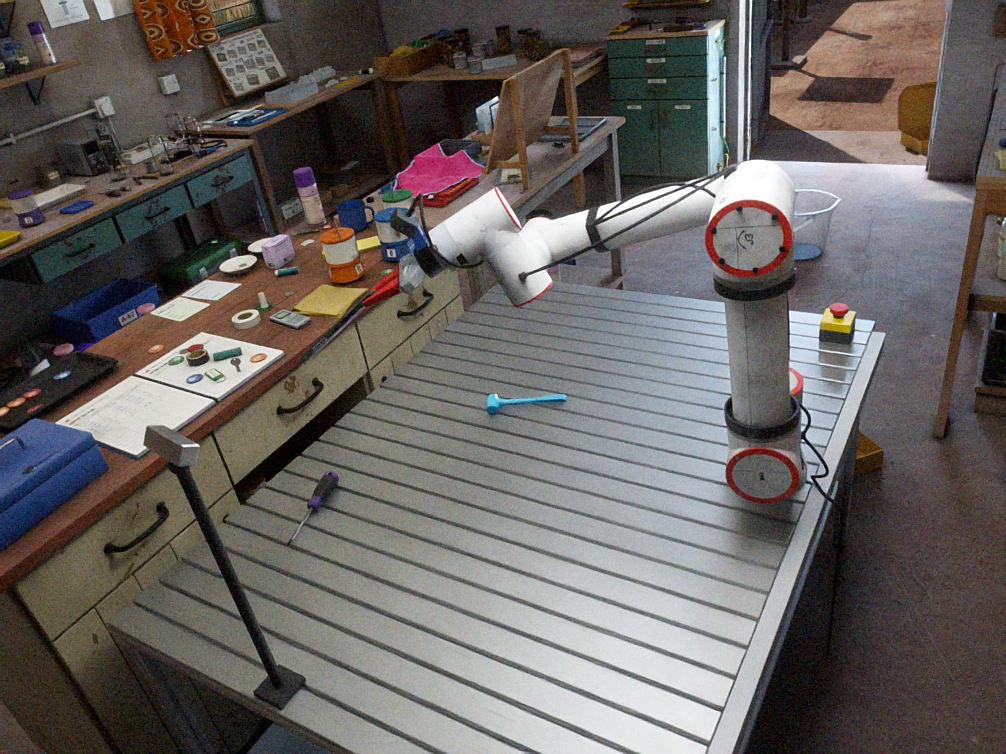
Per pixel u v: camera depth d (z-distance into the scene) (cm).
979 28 403.2
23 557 140.2
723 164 501.8
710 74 453.0
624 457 167.2
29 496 145.5
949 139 435.6
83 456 154.0
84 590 153.9
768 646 124.2
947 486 250.1
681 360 195.0
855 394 174.3
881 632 209.6
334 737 121.5
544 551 148.1
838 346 190.3
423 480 170.4
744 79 483.7
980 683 193.7
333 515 165.1
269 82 477.9
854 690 197.0
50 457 149.3
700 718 115.5
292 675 130.9
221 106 470.3
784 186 116.4
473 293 263.0
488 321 226.1
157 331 210.4
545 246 140.9
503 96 256.0
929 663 200.2
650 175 498.9
